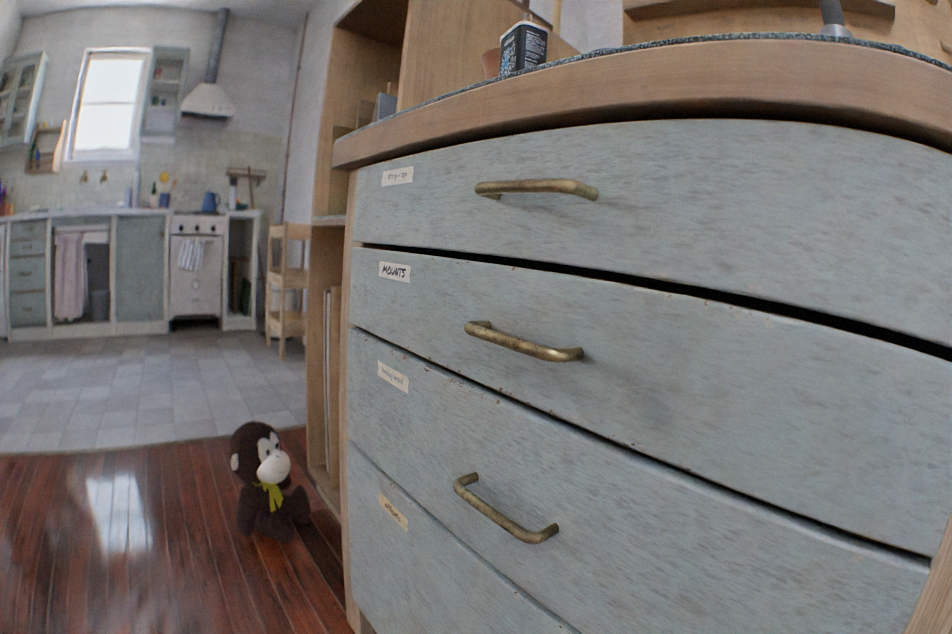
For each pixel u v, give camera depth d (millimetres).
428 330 493
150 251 2684
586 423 332
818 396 194
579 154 327
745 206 228
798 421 204
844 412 179
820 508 187
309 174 3097
